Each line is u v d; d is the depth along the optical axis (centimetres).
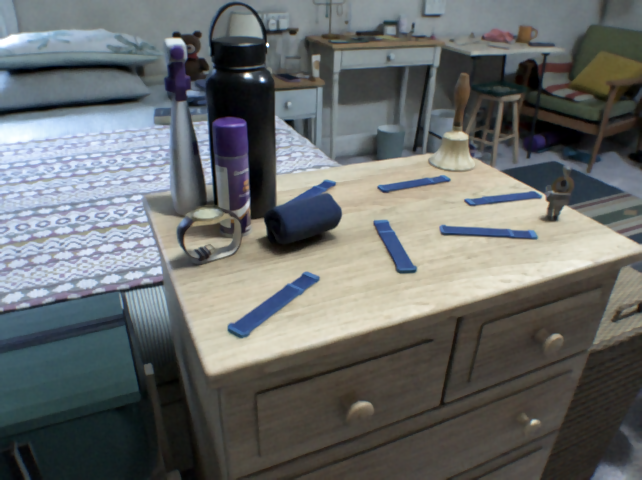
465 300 56.4
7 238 110.9
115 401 62.4
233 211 65.2
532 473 89.6
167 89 65.5
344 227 70.4
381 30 303.5
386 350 56.8
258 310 53.1
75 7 233.5
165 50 63.0
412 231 69.9
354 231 69.5
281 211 62.3
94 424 62.3
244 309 53.8
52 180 139.6
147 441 68.5
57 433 60.6
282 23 270.7
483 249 66.1
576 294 67.9
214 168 69.3
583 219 74.6
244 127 61.1
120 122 193.5
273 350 48.4
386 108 330.3
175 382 110.0
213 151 68.0
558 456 111.3
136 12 245.4
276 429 54.8
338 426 59.1
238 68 62.1
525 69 336.5
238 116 64.0
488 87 318.2
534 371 73.5
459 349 62.6
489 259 64.0
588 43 350.2
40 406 59.4
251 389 50.9
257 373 48.0
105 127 186.3
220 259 62.4
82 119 195.5
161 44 257.1
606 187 299.8
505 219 73.9
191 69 244.3
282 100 257.2
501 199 79.0
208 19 260.8
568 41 367.7
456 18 320.6
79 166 149.0
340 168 89.5
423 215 74.3
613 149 364.1
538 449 86.4
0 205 125.3
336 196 79.2
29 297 92.9
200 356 47.7
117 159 154.3
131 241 111.9
